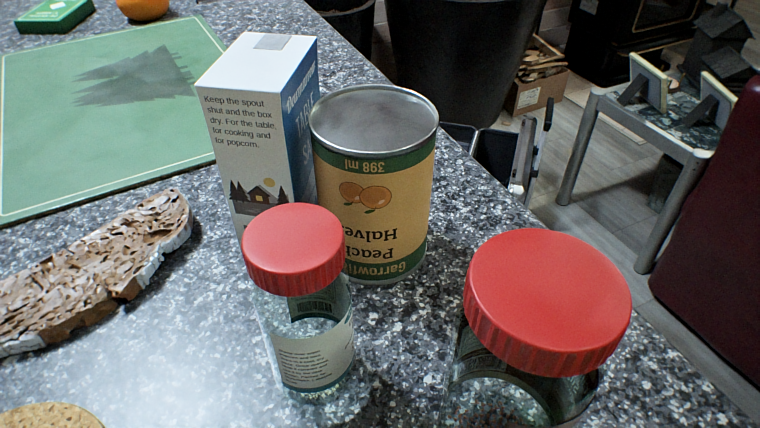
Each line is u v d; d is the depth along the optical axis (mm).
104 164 432
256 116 274
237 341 302
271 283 202
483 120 2414
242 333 307
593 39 2783
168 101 514
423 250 343
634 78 1693
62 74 564
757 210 1212
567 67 2977
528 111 2612
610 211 2028
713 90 1508
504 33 2026
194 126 477
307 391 256
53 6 693
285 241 210
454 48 2064
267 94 262
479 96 2270
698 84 1744
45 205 392
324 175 288
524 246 176
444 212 388
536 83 2509
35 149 451
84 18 706
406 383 281
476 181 417
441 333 305
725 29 1633
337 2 2327
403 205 292
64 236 372
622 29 2540
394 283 335
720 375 1473
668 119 1598
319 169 291
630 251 1859
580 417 180
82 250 343
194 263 351
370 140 274
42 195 401
